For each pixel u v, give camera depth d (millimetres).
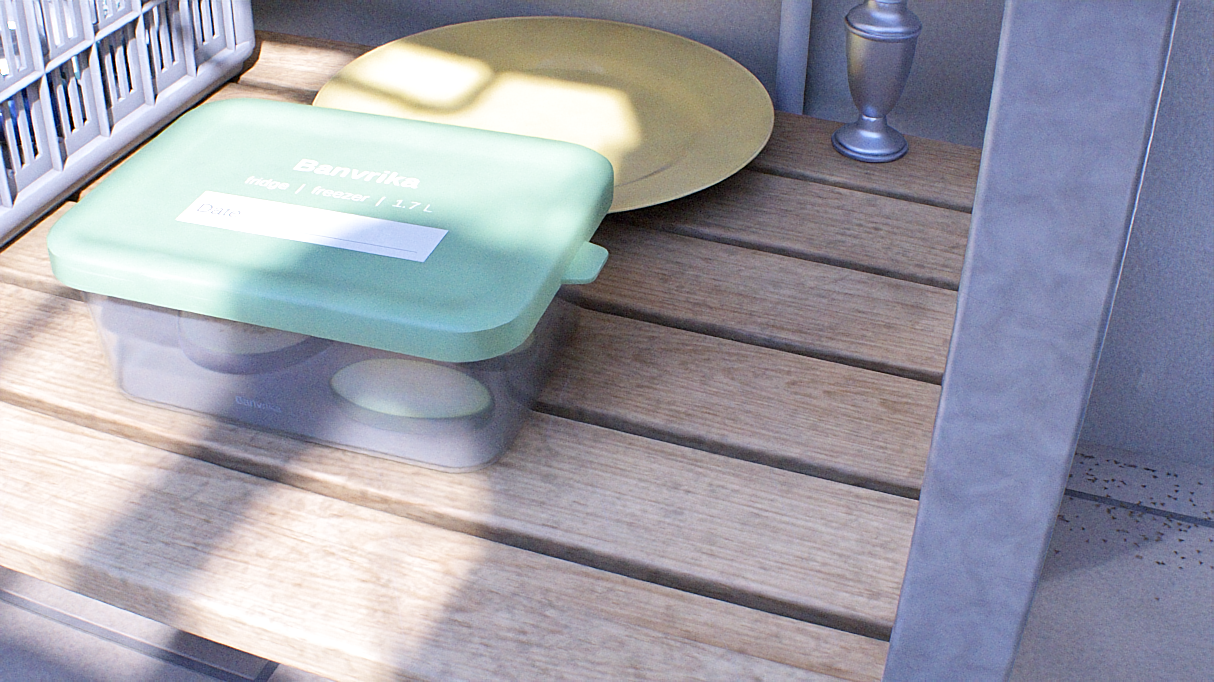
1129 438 950
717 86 848
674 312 685
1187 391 914
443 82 869
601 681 497
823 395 633
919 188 789
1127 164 302
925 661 404
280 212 597
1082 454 949
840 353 662
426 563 544
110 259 562
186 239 580
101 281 565
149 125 814
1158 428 937
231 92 882
